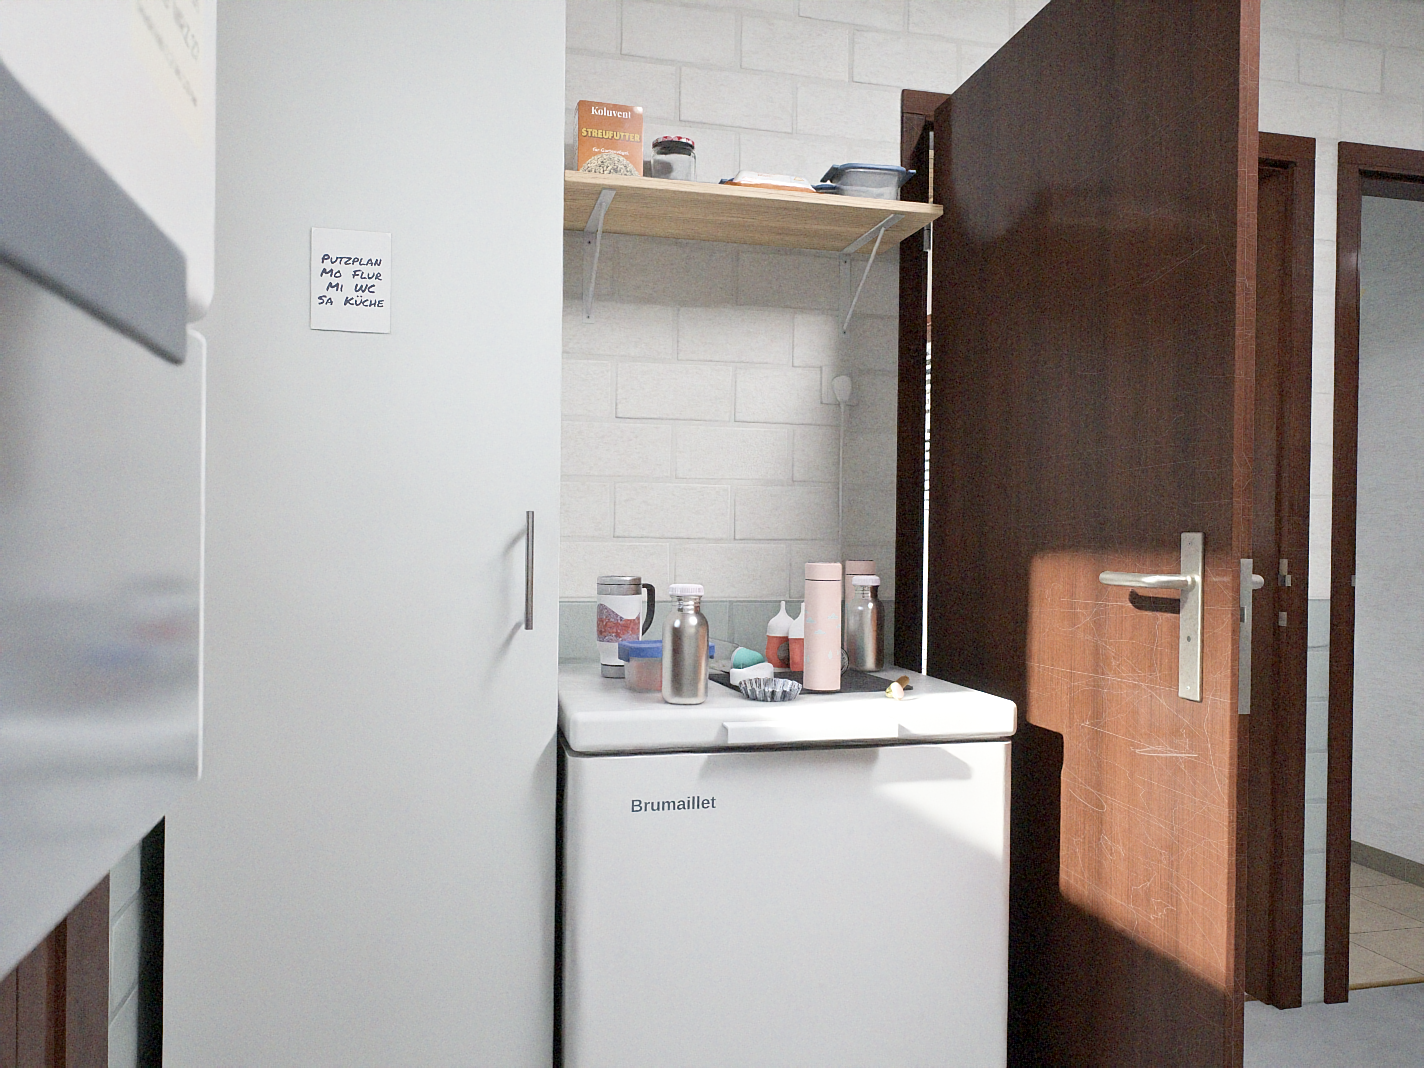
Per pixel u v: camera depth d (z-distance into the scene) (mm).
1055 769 1741
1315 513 2537
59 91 210
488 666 1535
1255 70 1350
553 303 1552
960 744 1646
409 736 1510
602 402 2134
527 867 1551
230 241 1449
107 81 239
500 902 1542
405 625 1508
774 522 2220
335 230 1479
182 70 303
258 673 1462
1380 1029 2420
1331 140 2541
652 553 2161
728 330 2194
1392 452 3549
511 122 1536
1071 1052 1684
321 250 1475
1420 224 3456
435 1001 1522
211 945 1451
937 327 2221
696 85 2172
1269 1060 2270
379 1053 1505
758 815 1569
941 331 2201
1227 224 1349
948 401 2164
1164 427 1470
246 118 1452
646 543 2158
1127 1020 1539
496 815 1540
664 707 1562
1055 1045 1731
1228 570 1340
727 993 1561
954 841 1644
